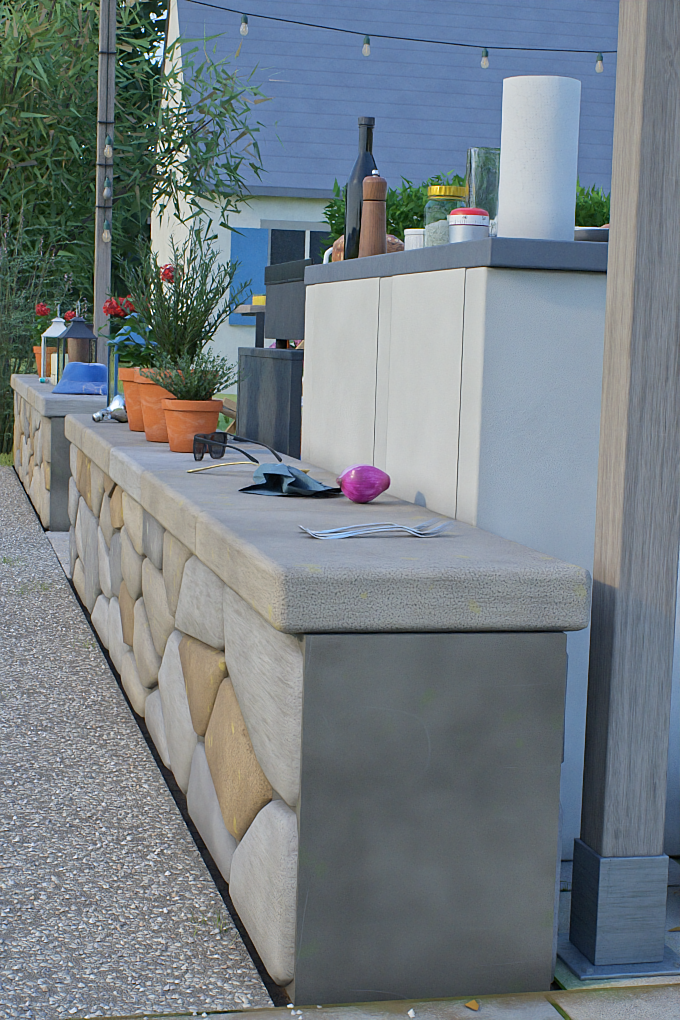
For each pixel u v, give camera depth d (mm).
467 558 2017
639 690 2050
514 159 2420
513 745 1956
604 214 13511
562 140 2410
